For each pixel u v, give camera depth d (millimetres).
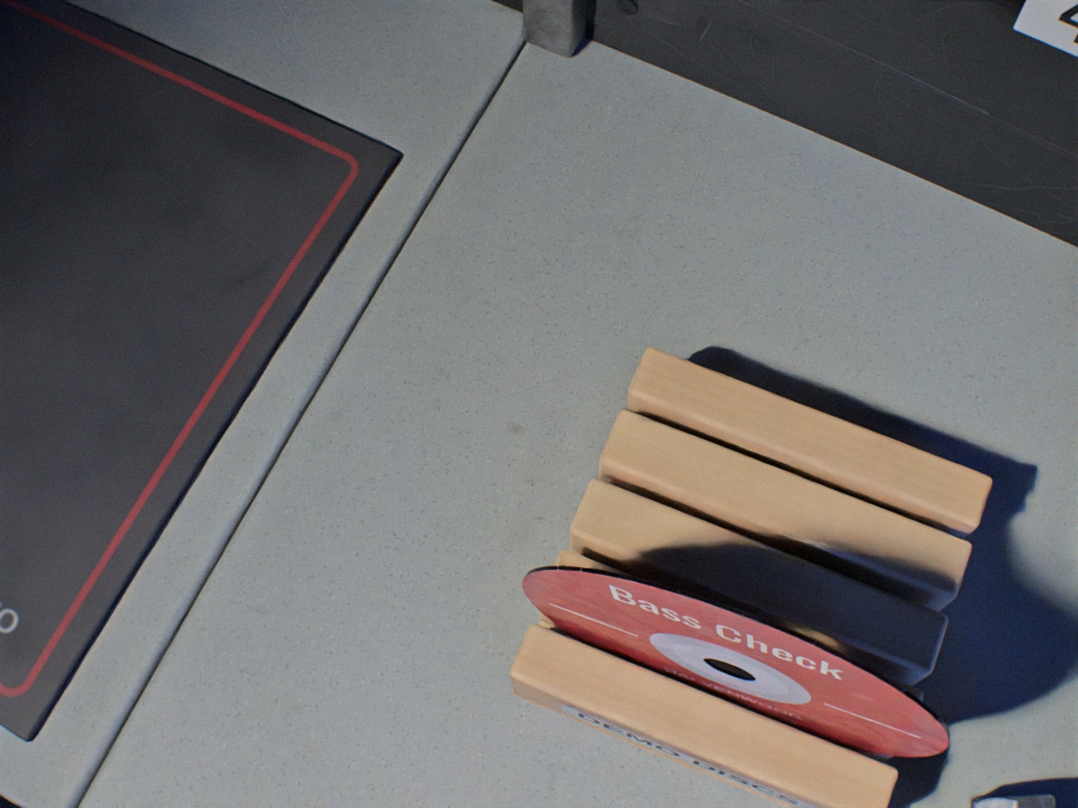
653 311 475
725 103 505
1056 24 388
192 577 444
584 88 508
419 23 521
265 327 472
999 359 466
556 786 418
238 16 524
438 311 477
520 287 479
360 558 445
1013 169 459
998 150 455
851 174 493
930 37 422
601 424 460
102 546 444
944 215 486
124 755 424
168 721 427
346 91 510
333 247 482
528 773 420
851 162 495
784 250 482
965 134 456
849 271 479
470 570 443
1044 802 386
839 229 485
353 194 490
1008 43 407
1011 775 415
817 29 446
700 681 392
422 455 458
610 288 478
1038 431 456
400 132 503
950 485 412
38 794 419
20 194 494
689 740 387
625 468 417
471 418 462
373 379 468
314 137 499
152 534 446
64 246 485
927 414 459
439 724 426
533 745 423
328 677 432
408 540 447
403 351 471
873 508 410
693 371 428
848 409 460
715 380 426
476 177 495
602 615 365
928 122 460
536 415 462
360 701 429
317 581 443
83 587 440
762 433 420
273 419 464
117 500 450
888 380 464
